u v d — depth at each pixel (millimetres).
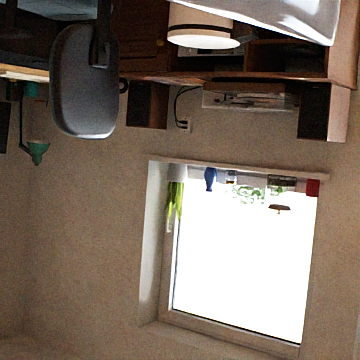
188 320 3403
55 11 2490
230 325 3277
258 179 3108
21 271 3963
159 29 2671
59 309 3792
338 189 2661
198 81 2731
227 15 1181
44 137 3825
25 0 2272
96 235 3569
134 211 3384
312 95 2415
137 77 2823
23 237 3946
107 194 3505
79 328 3687
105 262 3532
